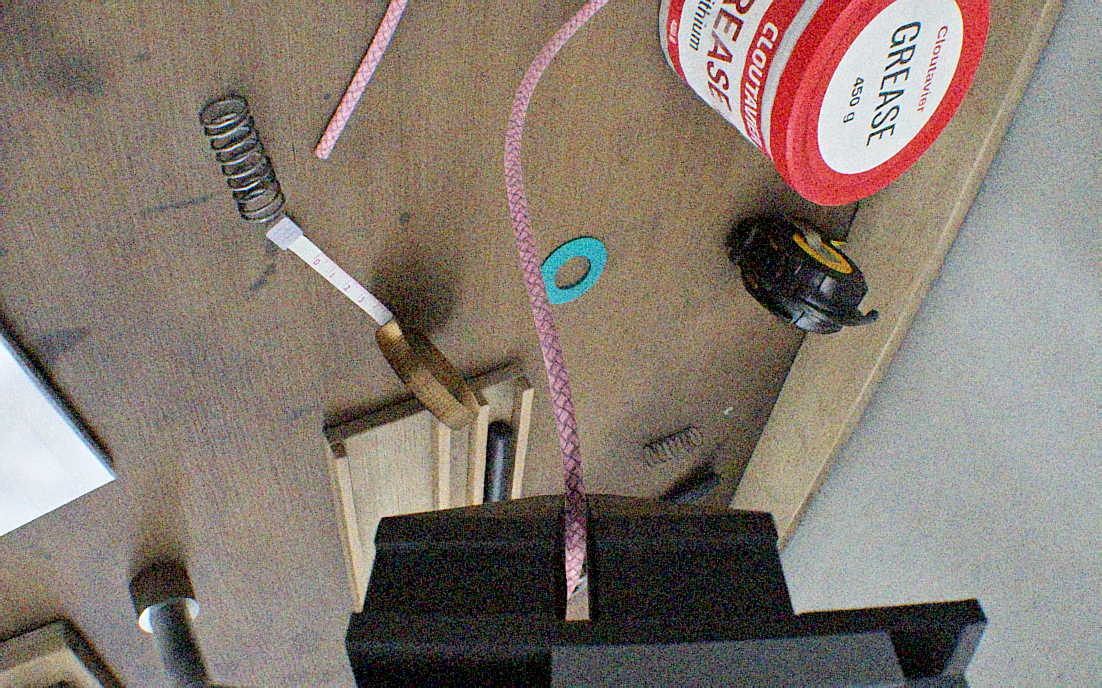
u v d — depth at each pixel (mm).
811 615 95
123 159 230
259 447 346
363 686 97
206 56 224
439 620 96
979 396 475
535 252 215
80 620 353
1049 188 395
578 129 326
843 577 637
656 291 431
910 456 539
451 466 418
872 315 417
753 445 647
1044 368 430
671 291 439
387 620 96
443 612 101
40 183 218
